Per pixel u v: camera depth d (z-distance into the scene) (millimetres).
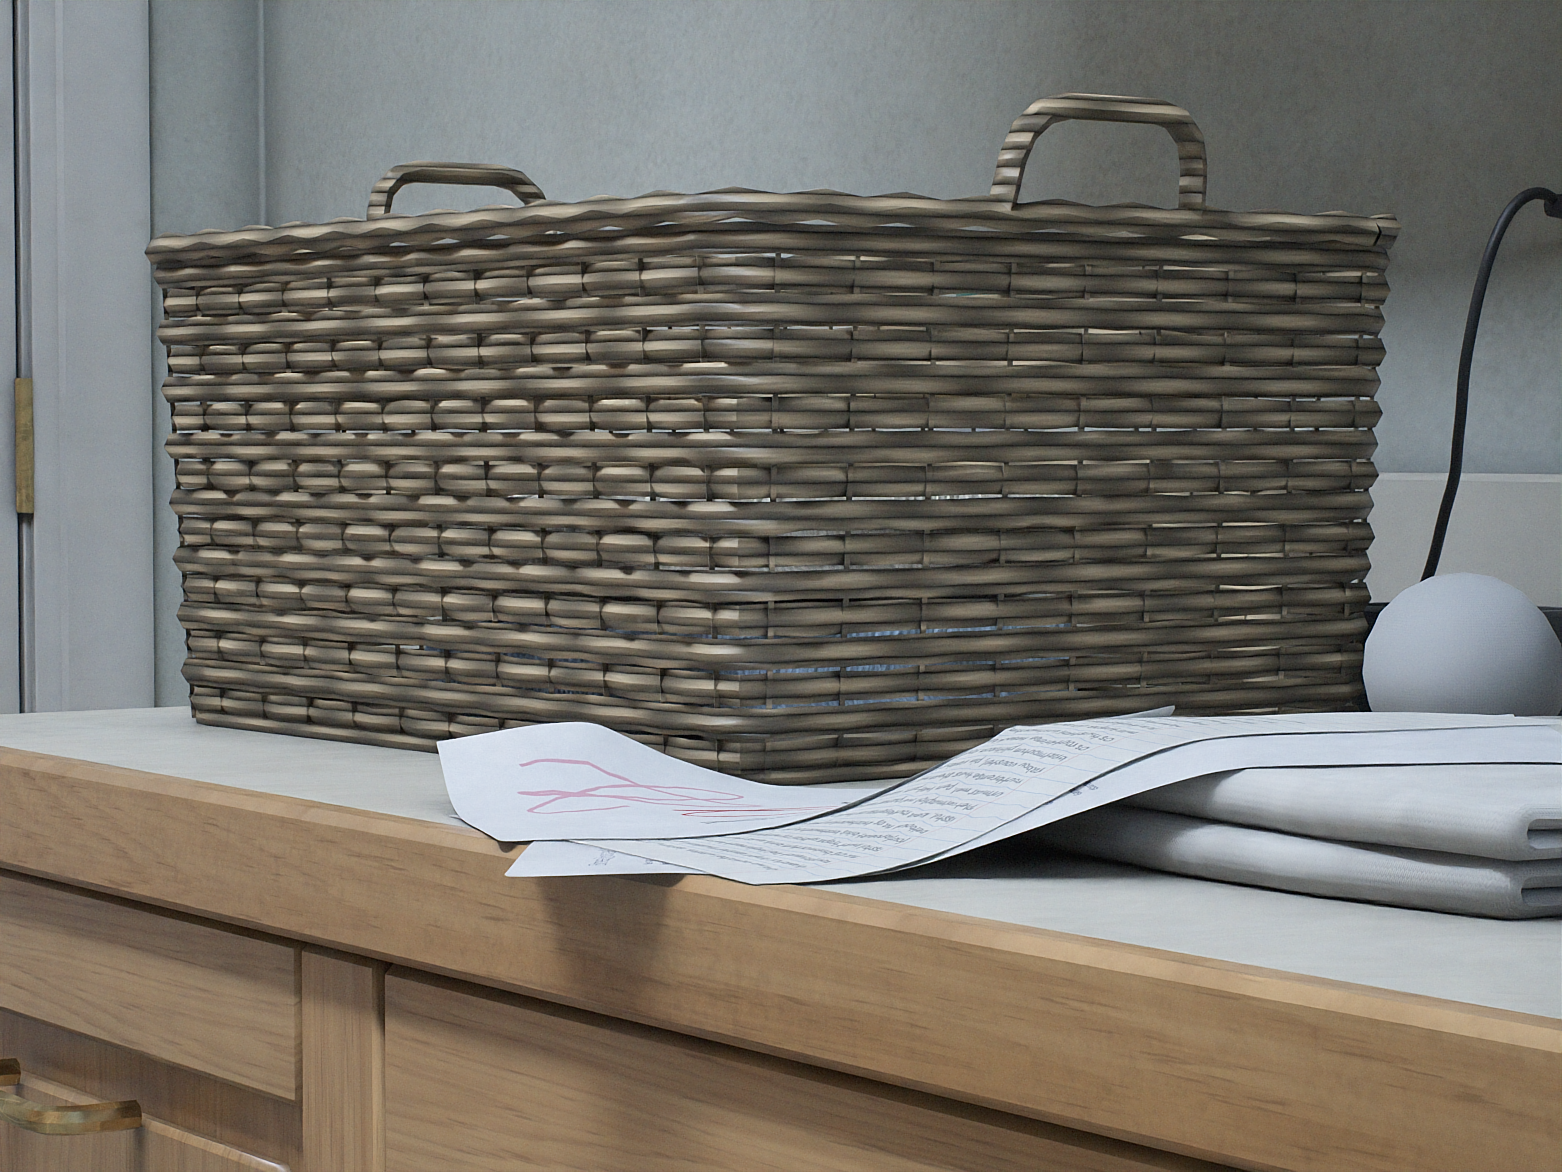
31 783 1427
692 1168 1066
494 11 2458
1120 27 1930
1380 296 1478
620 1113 1097
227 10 2722
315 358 1509
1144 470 1413
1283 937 930
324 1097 1253
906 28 2083
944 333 1351
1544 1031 782
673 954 1054
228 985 1311
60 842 1406
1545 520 1663
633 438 1346
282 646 1547
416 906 1178
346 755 1454
